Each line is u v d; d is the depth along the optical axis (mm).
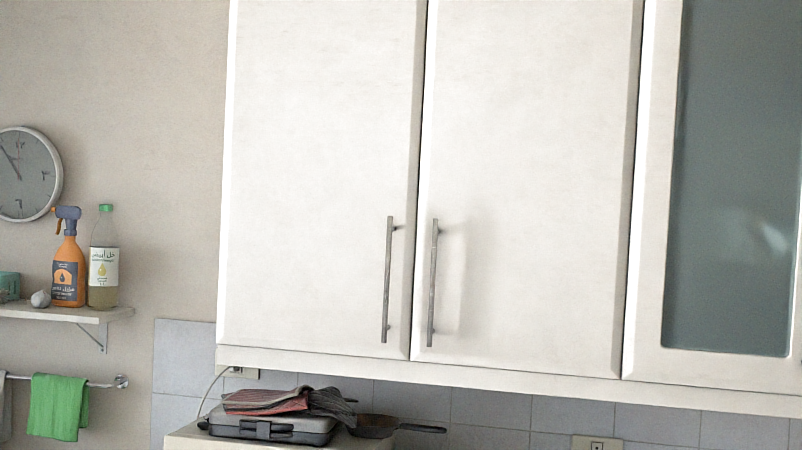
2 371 2861
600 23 2219
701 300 2209
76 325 2897
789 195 2164
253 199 2397
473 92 2282
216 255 2803
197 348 2817
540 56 2248
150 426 2857
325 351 2382
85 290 2887
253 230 2400
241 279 2411
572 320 2258
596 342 2250
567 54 2236
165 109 2815
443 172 2303
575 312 2256
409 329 2341
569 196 2248
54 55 2876
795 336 2165
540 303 2271
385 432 2542
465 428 2674
